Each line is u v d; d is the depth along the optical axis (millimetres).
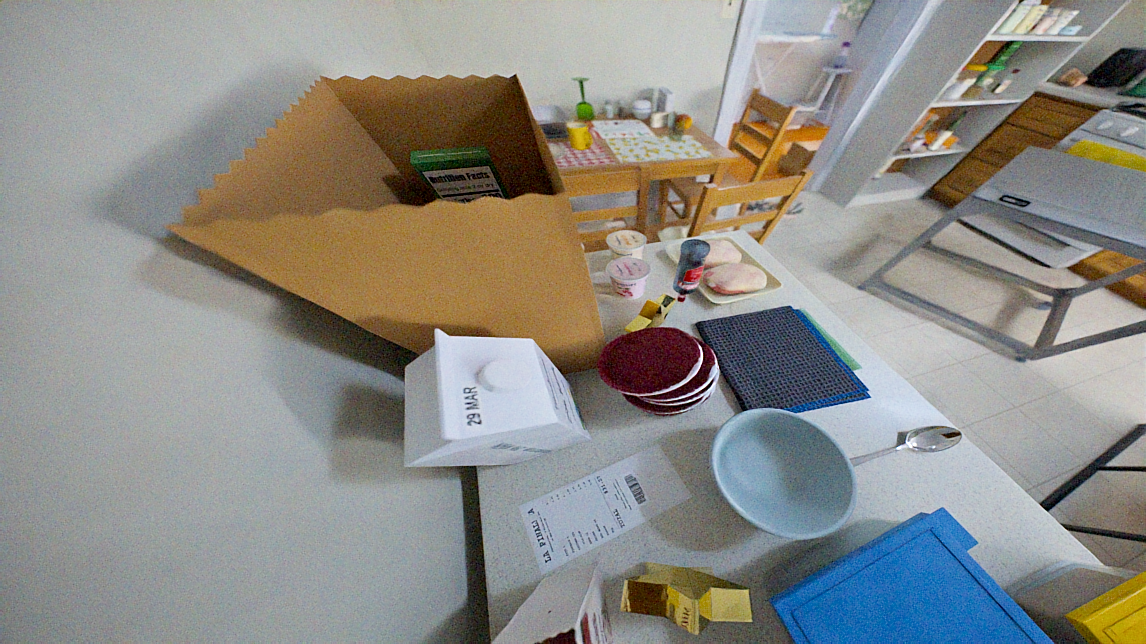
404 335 239
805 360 446
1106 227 1014
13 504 100
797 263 1930
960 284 1871
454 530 309
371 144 313
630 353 346
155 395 141
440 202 147
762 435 371
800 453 356
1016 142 1982
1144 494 1137
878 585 239
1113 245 1033
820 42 3079
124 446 127
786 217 2253
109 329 135
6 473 101
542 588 261
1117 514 1089
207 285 178
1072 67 2023
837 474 316
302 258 155
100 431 122
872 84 1846
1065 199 1076
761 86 3313
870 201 2447
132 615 114
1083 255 1840
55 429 113
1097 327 1688
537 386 220
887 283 1845
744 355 447
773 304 534
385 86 283
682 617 216
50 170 136
